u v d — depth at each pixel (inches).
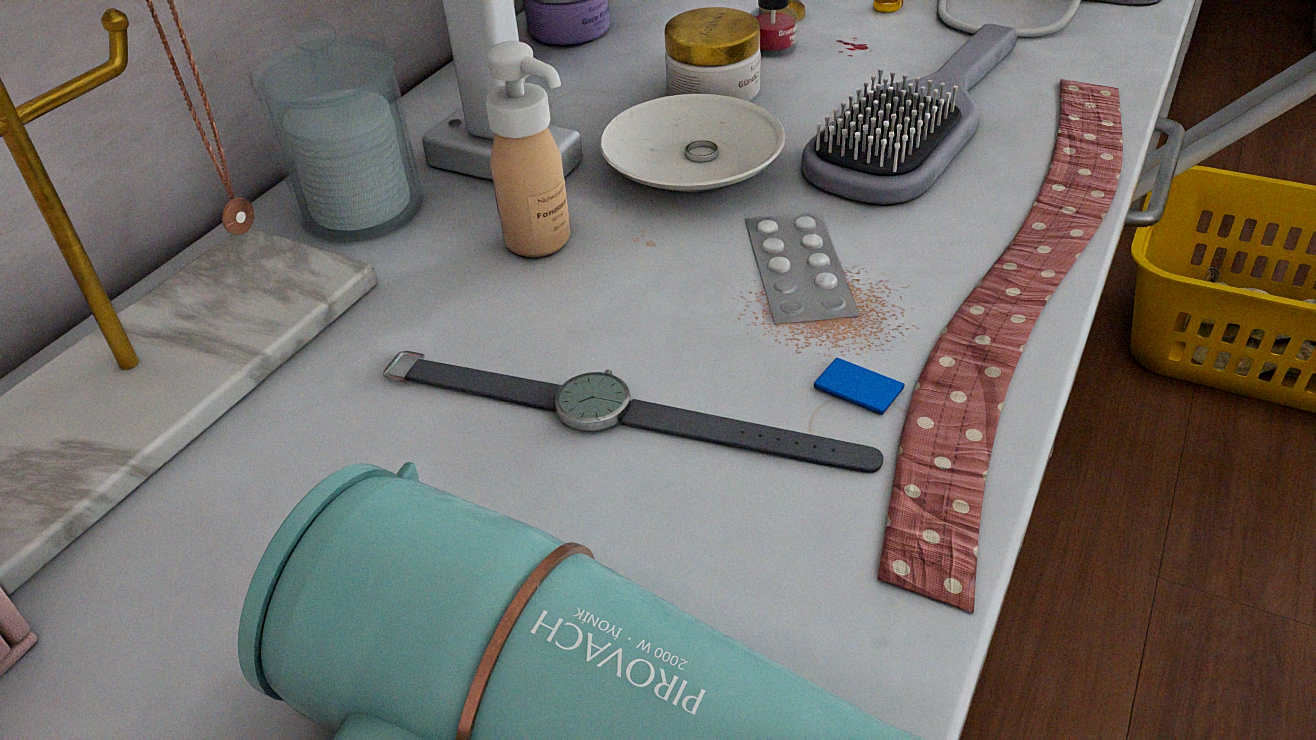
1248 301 56.81
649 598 12.61
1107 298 69.16
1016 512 16.60
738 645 12.39
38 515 16.93
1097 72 27.70
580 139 25.13
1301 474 56.84
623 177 24.97
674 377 19.47
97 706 14.84
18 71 20.01
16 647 15.41
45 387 19.36
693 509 17.01
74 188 21.69
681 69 26.60
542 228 22.00
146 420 18.52
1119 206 22.92
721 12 27.30
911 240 22.37
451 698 11.61
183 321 20.66
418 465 18.10
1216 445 58.78
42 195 17.18
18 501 17.19
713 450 17.99
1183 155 58.08
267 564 12.40
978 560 15.94
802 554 16.20
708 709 11.41
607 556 16.38
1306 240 64.88
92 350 20.12
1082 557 53.46
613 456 18.01
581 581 12.37
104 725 14.61
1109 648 49.41
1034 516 55.64
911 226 22.77
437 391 19.53
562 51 30.48
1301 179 78.59
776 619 15.33
